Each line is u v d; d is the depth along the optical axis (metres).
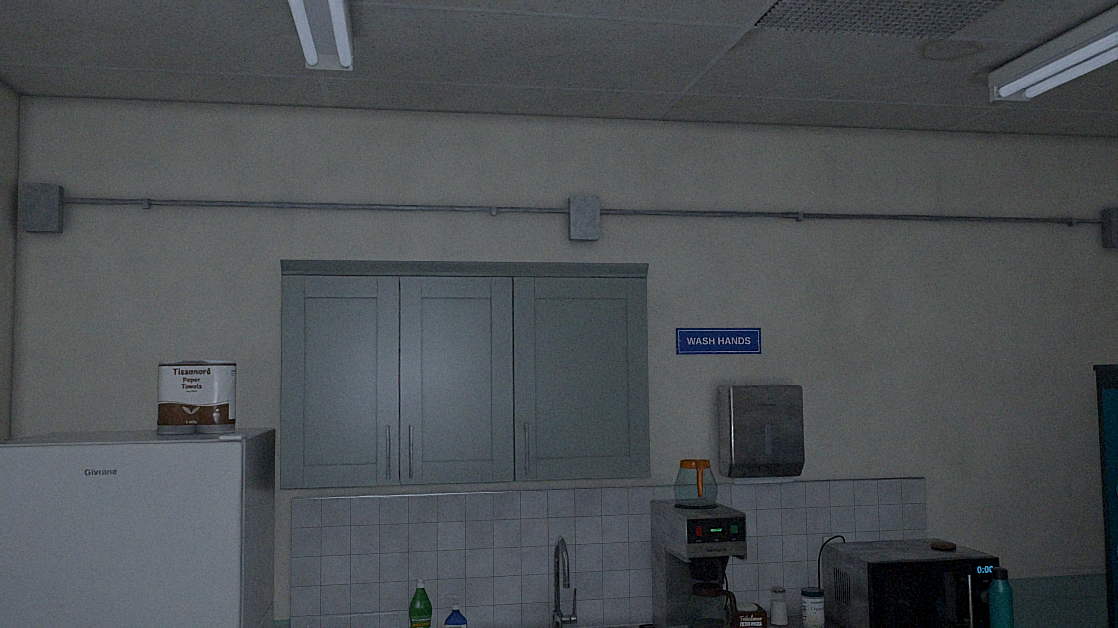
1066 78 2.744
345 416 2.881
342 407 2.882
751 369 3.472
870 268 3.588
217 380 2.769
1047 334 3.704
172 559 2.387
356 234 3.248
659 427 3.393
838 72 2.953
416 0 2.352
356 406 2.889
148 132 3.149
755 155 3.537
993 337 3.660
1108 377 2.880
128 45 2.641
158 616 2.372
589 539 3.308
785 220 3.540
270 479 2.983
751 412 3.311
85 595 2.345
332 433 2.871
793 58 2.817
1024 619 3.597
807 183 3.567
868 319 3.571
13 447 2.346
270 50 2.694
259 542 2.752
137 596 2.366
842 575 3.210
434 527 3.215
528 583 3.259
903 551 3.198
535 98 3.185
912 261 3.622
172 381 2.754
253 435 2.659
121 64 2.797
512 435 2.961
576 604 3.283
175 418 2.748
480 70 2.889
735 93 3.157
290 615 3.119
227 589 2.405
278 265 3.194
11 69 2.831
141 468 2.390
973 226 3.680
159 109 3.161
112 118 3.132
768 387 3.334
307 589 3.126
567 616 3.199
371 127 3.285
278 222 3.204
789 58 2.817
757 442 3.307
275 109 3.230
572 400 3.012
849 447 3.519
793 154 3.565
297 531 3.133
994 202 3.704
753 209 3.520
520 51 2.727
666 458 3.389
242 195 3.189
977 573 3.066
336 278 2.899
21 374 3.025
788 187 3.552
